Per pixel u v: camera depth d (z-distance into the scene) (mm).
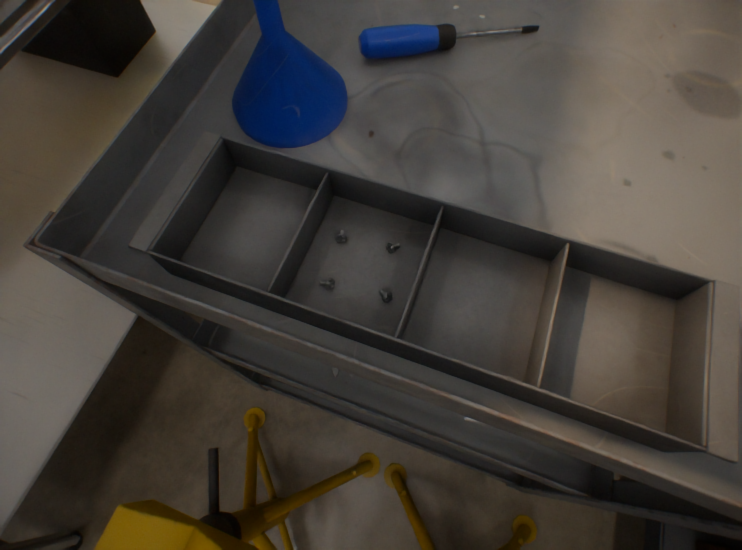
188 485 1043
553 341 353
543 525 990
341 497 1024
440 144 444
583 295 369
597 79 477
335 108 444
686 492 282
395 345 325
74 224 382
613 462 283
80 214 384
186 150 449
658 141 439
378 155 440
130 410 1120
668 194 412
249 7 520
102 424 1108
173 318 582
